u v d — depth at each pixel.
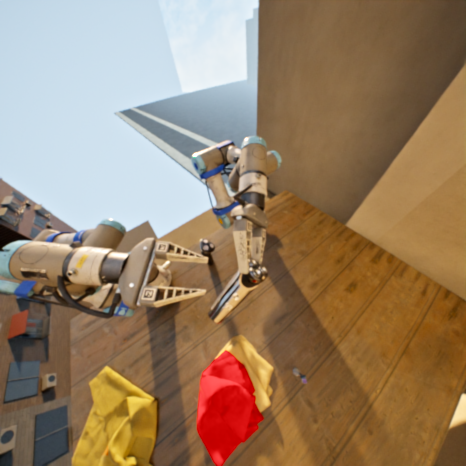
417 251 0.663
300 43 0.986
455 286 0.609
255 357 0.469
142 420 0.385
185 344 0.519
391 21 0.665
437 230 0.568
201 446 0.369
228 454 0.353
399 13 0.636
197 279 0.666
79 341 0.550
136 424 0.376
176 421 0.402
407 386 0.394
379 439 0.343
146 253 0.257
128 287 0.218
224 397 0.413
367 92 0.875
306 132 1.317
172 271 0.701
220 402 0.406
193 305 0.599
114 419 0.408
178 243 1.777
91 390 0.457
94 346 0.536
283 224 0.808
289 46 1.044
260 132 1.728
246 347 0.491
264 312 0.559
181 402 0.426
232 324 0.545
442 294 0.523
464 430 0.474
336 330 0.498
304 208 0.866
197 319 0.566
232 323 0.547
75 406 0.435
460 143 0.419
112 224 0.348
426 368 0.411
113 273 0.223
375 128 0.940
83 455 0.370
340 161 1.228
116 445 0.370
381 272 0.599
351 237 0.717
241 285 0.292
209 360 0.484
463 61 0.582
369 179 1.130
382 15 0.675
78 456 0.368
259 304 0.578
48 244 0.215
